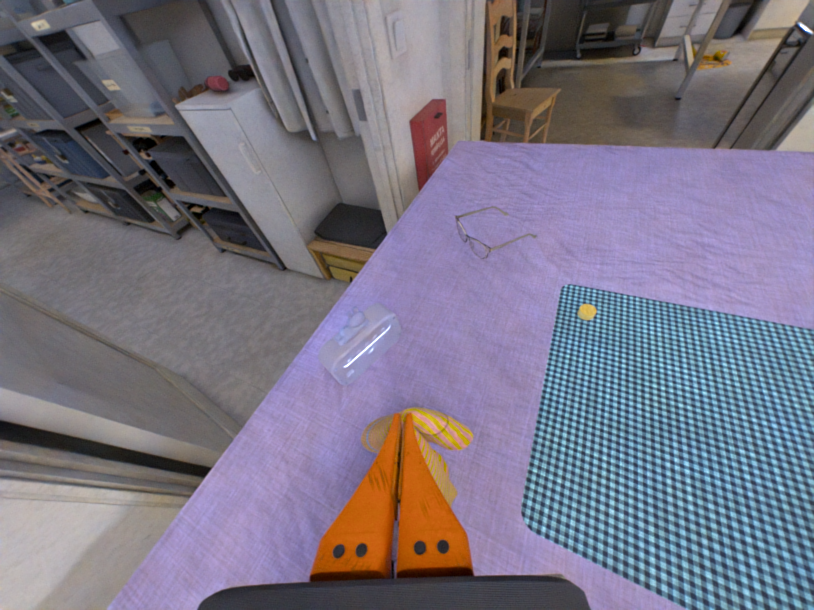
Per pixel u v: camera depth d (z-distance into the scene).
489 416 0.397
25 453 0.380
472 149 0.901
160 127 1.353
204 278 2.082
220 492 0.389
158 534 0.542
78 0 1.048
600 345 0.436
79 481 0.413
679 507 0.309
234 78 1.328
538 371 0.426
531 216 0.653
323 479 0.380
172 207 2.430
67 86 1.769
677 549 0.290
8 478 0.346
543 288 0.521
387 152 0.913
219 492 0.389
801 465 0.315
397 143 0.904
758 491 0.308
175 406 0.960
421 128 0.946
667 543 0.293
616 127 2.549
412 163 1.043
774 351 0.393
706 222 0.561
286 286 1.892
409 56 0.858
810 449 0.323
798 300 0.434
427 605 0.080
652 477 0.328
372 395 0.442
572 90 3.227
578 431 0.368
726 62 3.029
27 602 0.397
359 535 0.107
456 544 0.101
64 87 1.760
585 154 0.782
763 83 2.644
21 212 3.448
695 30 3.436
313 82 1.100
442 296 0.545
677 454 0.338
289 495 0.374
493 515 0.329
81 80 1.811
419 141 0.983
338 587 0.086
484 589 0.083
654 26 3.901
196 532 0.364
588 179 0.708
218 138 1.258
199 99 1.218
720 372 0.387
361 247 1.563
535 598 0.080
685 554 0.287
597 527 0.309
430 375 0.448
